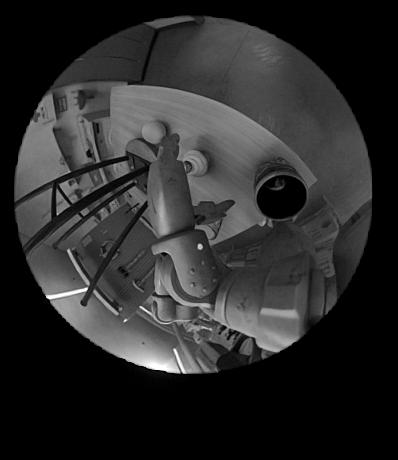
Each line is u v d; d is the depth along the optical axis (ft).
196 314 0.409
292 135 1.831
